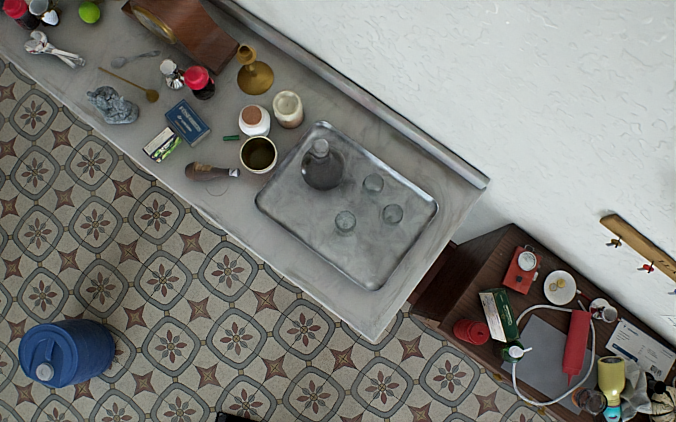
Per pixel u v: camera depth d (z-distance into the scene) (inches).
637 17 20.84
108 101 47.97
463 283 58.49
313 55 51.70
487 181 49.48
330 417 83.68
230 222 51.42
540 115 33.62
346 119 52.77
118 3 54.71
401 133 52.56
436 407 83.82
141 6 46.17
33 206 88.48
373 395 84.14
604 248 45.21
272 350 85.16
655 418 51.34
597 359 53.93
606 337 54.37
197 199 51.74
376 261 50.72
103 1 54.77
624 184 33.62
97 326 82.51
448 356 84.92
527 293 55.07
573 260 53.56
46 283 86.66
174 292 86.45
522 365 53.92
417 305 78.80
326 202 51.49
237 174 51.28
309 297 86.30
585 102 28.93
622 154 30.78
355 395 84.15
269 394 84.21
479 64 33.22
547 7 24.25
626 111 26.96
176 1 46.58
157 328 85.65
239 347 85.23
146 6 45.91
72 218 88.16
